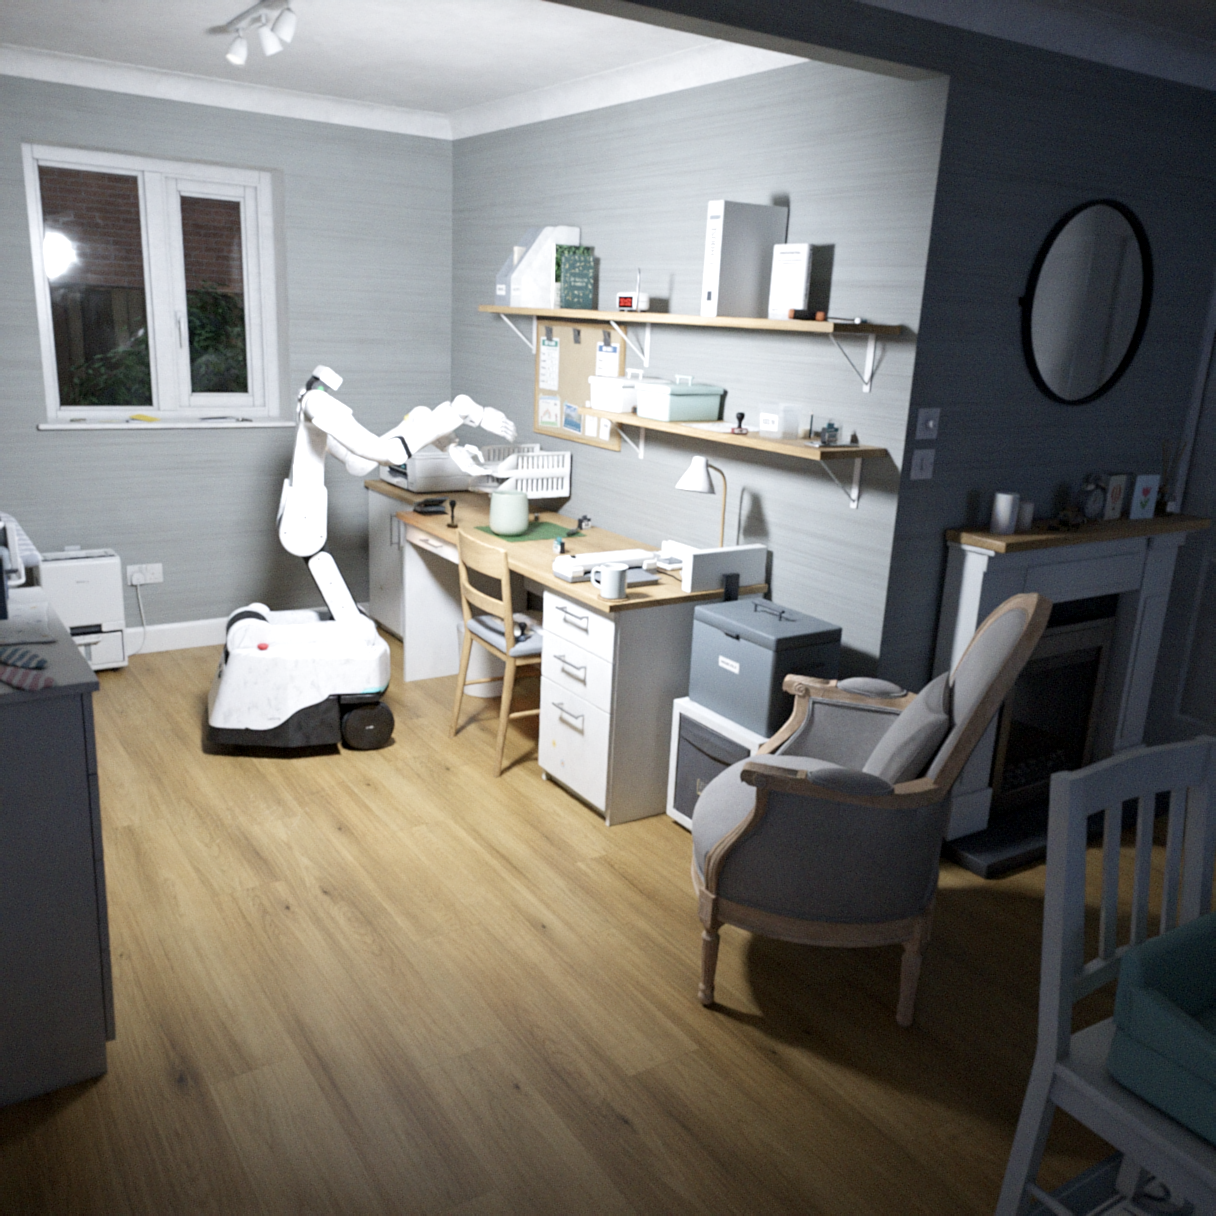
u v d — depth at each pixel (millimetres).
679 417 3630
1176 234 3547
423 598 4680
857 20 2650
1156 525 3489
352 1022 2502
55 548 4660
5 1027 2176
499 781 3789
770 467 3570
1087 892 3242
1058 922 1739
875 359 3155
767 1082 2372
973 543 3181
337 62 4047
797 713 3017
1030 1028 2603
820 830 2381
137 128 4455
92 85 4334
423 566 4644
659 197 3910
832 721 2995
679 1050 2458
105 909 2227
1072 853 1721
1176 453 3657
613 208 4149
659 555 3882
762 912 2473
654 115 3886
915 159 2970
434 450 5121
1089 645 3643
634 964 2770
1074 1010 2681
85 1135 2147
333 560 3960
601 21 3280
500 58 3835
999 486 3376
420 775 3808
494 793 3694
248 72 4328
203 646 5079
